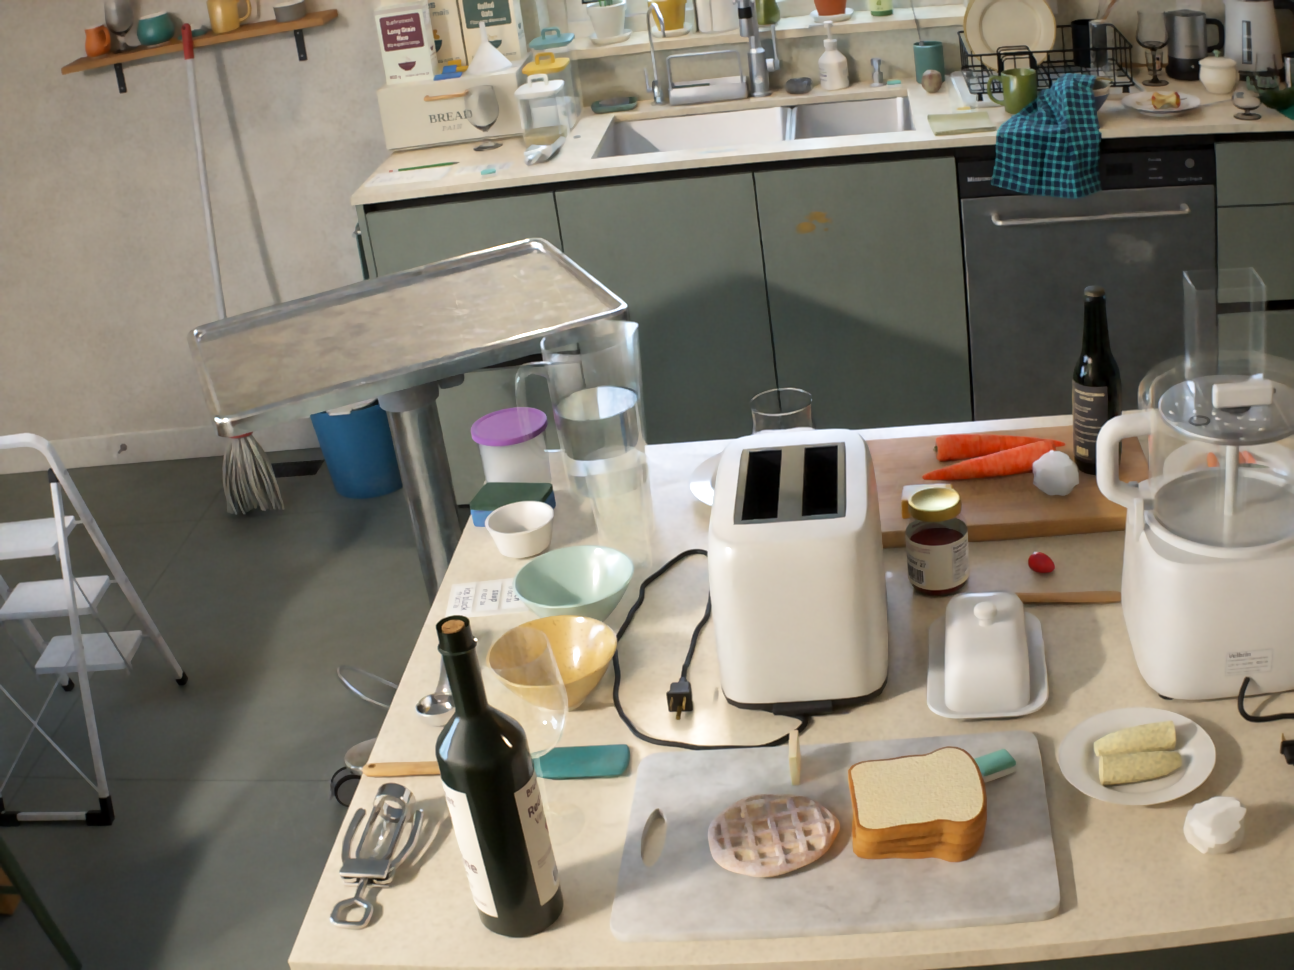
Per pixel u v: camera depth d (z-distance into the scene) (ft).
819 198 11.448
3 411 15.408
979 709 4.949
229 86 13.632
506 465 7.114
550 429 12.512
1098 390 5.967
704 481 6.595
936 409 12.103
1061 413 12.007
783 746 4.915
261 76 13.566
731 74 13.144
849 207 11.455
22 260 14.608
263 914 9.020
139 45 13.472
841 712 5.097
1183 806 4.392
